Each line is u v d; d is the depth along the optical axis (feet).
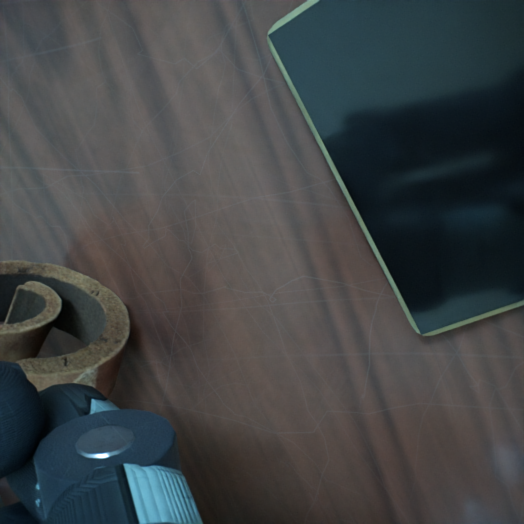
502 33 0.519
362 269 0.662
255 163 0.681
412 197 0.585
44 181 0.809
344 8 0.566
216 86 0.676
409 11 0.544
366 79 0.574
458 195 0.568
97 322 0.798
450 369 0.651
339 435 0.727
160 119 0.715
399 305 0.656
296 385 0.733
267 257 0.705
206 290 0.750
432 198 0.578
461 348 0.641
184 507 0.443
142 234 0.767
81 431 0.513
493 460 0.658
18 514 0.541
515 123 0.533
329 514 0.762
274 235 0.694
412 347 0.662
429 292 0.602
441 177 0.570
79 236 0.809
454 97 0.547
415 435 0.687
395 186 0.589
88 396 0.567
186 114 0.700
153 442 0.494
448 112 0.553
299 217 0.676
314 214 0.668
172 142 0.716
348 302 0.679
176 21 0.675
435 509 0.701
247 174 0.688
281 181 0.674
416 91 0.559
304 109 0.609
